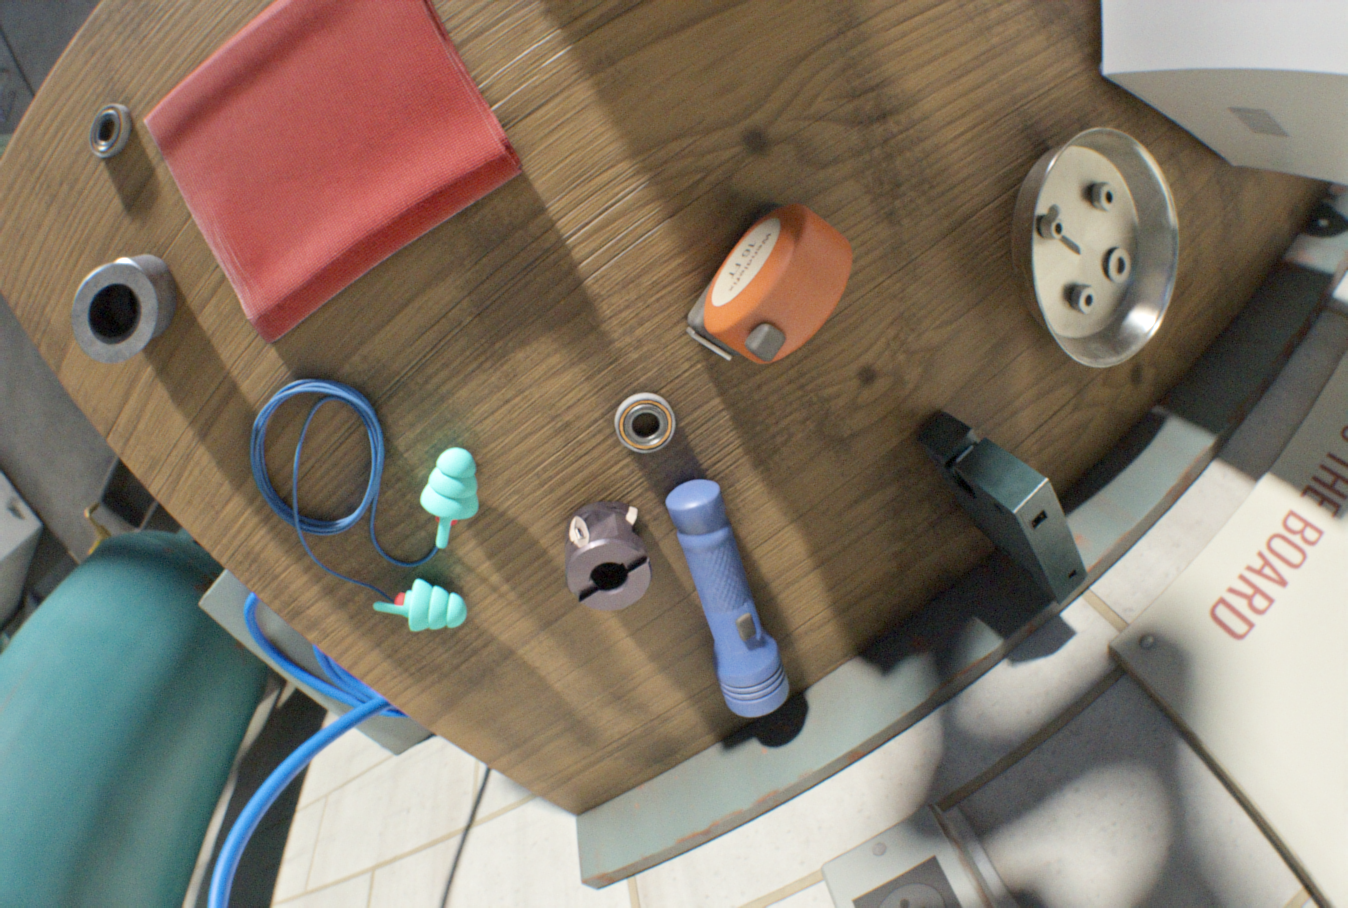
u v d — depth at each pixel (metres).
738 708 0.365
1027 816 0.264
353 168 0.228
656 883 0.380
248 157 0.212
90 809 0.419
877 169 0.274
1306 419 0.259
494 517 0.322
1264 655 0.207
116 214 0.205
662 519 0.340
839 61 0.246
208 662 0.795
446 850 0.534
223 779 0.763
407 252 0.256
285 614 0.326
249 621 0.589
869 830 0.324
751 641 0.347
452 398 0.291
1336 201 0.300
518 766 0.414
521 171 0.244
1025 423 0.357
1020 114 0.267
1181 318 0.346
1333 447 0.230
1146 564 0.321
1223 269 0.334
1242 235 0.323
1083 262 0.301
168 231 0.220
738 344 0.248
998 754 0.307
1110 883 0.199
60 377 0.230
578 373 0.297
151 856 0.480
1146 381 0.364
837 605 0.392
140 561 0.785
